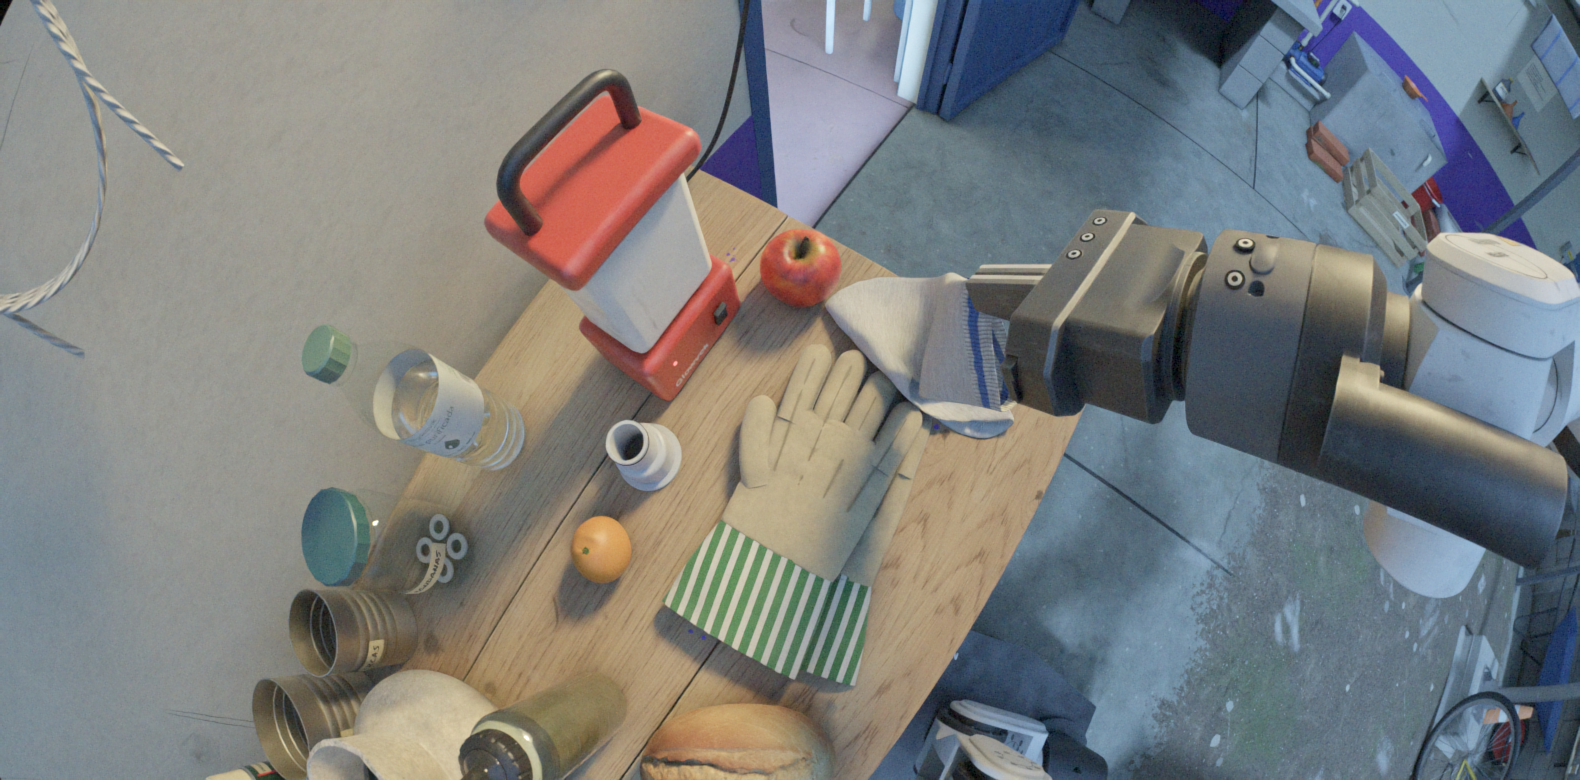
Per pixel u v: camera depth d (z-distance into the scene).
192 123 0.128
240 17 0.119
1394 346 0.096
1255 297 0.135
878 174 1.510
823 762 0.326
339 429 0.353
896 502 0.419
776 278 0.424
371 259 0.313
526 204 0.225
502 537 0.418
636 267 0.299
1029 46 1.576
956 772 0.541
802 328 0.465
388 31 0.219
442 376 0.313
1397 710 0.921
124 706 0.127
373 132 0.257
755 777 0.299
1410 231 1.265
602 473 0.433
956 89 1.420
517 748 0.228
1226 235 0.154
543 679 0.384
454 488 0.430
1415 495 0.075
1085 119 1.595
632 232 0.276
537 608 0.401
